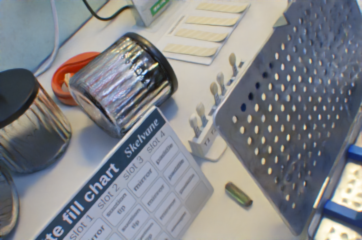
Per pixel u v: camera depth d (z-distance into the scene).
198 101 0.474
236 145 0.242
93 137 0.481
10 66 0.590
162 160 0.327
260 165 0.259
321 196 0.310
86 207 0.282
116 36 0.629
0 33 0.562
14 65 0.595
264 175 0.262
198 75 0.507
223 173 0.393
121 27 0.644
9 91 0.425
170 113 0.473
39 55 0.628
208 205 0.372
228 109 0.236
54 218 0.266
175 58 0.540
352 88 0.348
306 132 0.297
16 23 0.580
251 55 0.506
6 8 0.560
